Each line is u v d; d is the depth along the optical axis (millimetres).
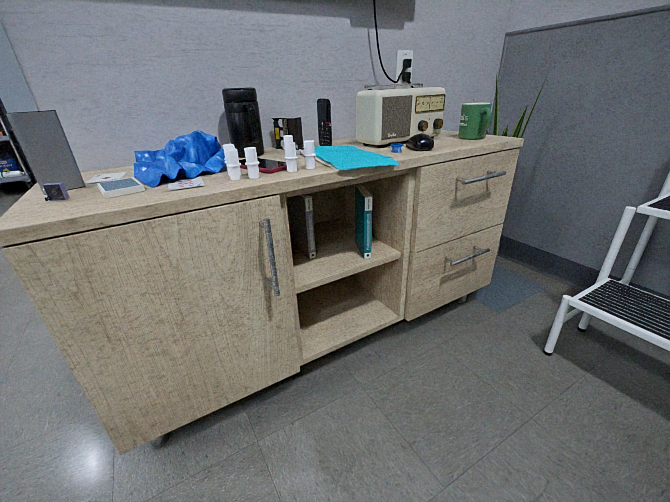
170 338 624
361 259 884
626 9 965
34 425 838
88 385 578
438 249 942
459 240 978
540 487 663
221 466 727
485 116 927
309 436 781
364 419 815
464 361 972
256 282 673
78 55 694
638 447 727
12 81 658
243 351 725
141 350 603
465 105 933
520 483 671
